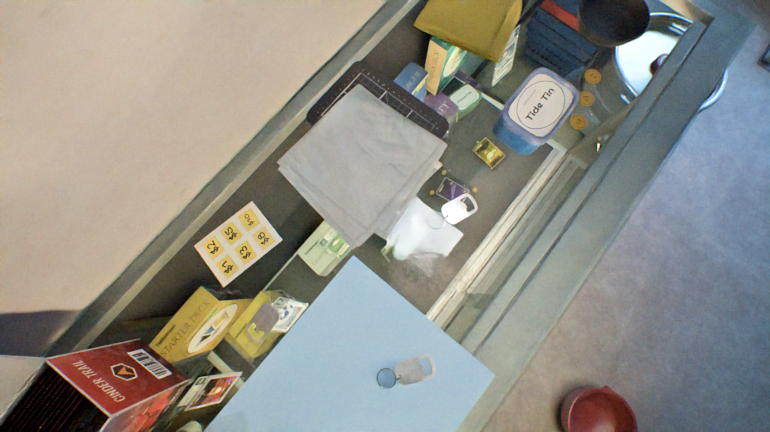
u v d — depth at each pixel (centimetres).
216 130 42.2
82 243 36.6
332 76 51.3
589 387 121.8
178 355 55.3
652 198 144.6
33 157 26.9
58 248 34.4
